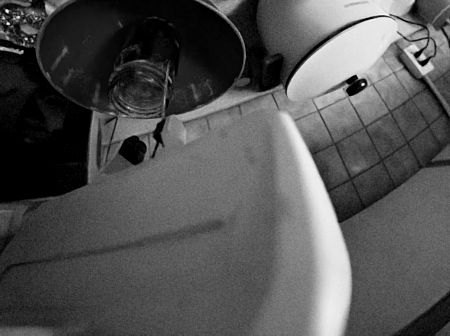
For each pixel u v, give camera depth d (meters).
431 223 0.169
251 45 0.484
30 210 0.138
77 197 0.059
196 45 0.358
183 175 0.054
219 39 0.314
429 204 0.213
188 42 0.362
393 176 0.377
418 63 0.511
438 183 0.253
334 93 0.534
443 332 0.055
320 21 0.236
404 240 0.170
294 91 0.307
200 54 0.355
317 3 0.250
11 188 0.106
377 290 0.116
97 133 0.308
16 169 0.119
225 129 0.067
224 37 0.297
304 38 0.246
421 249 0.138
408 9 0.637
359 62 0.262
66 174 0.157
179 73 0.359
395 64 0.566
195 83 0.353
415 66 0.513
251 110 0.530
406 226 0.197
